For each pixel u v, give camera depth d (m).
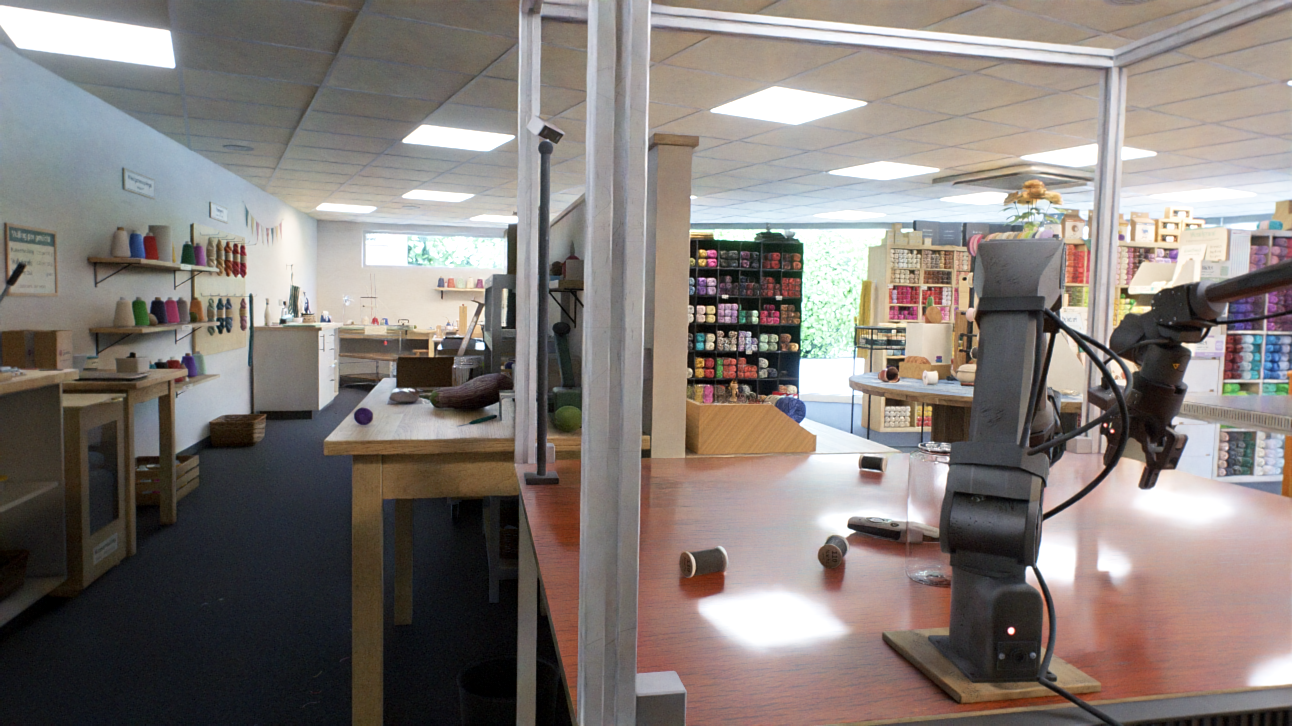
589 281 0.605
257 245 8.165
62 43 3.524
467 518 4.545
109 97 4.523
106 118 4.655
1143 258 7.147
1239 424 3.240
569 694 0.709
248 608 3.173
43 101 3.950
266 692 2.505
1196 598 0.973
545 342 1.506
